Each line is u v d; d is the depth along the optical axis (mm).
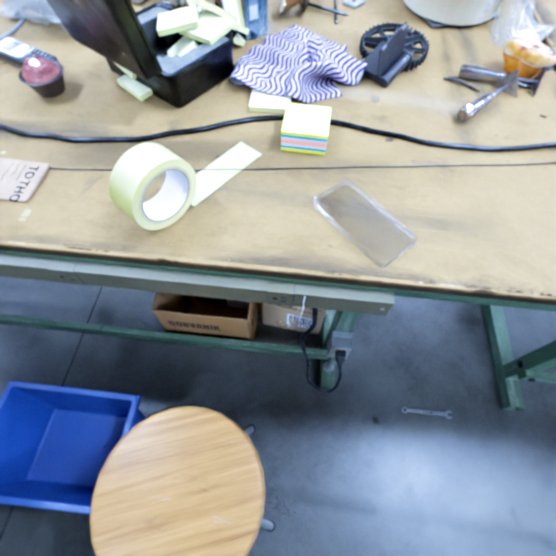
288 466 1138
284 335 1358
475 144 624
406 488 1114
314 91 687
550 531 1066
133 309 1399
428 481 1124
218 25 656
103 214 531
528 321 1406
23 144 602
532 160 607
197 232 517
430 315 1410
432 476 1131
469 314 1416
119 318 1379
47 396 1088
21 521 1053
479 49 780
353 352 1330
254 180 570
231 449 692
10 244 501
